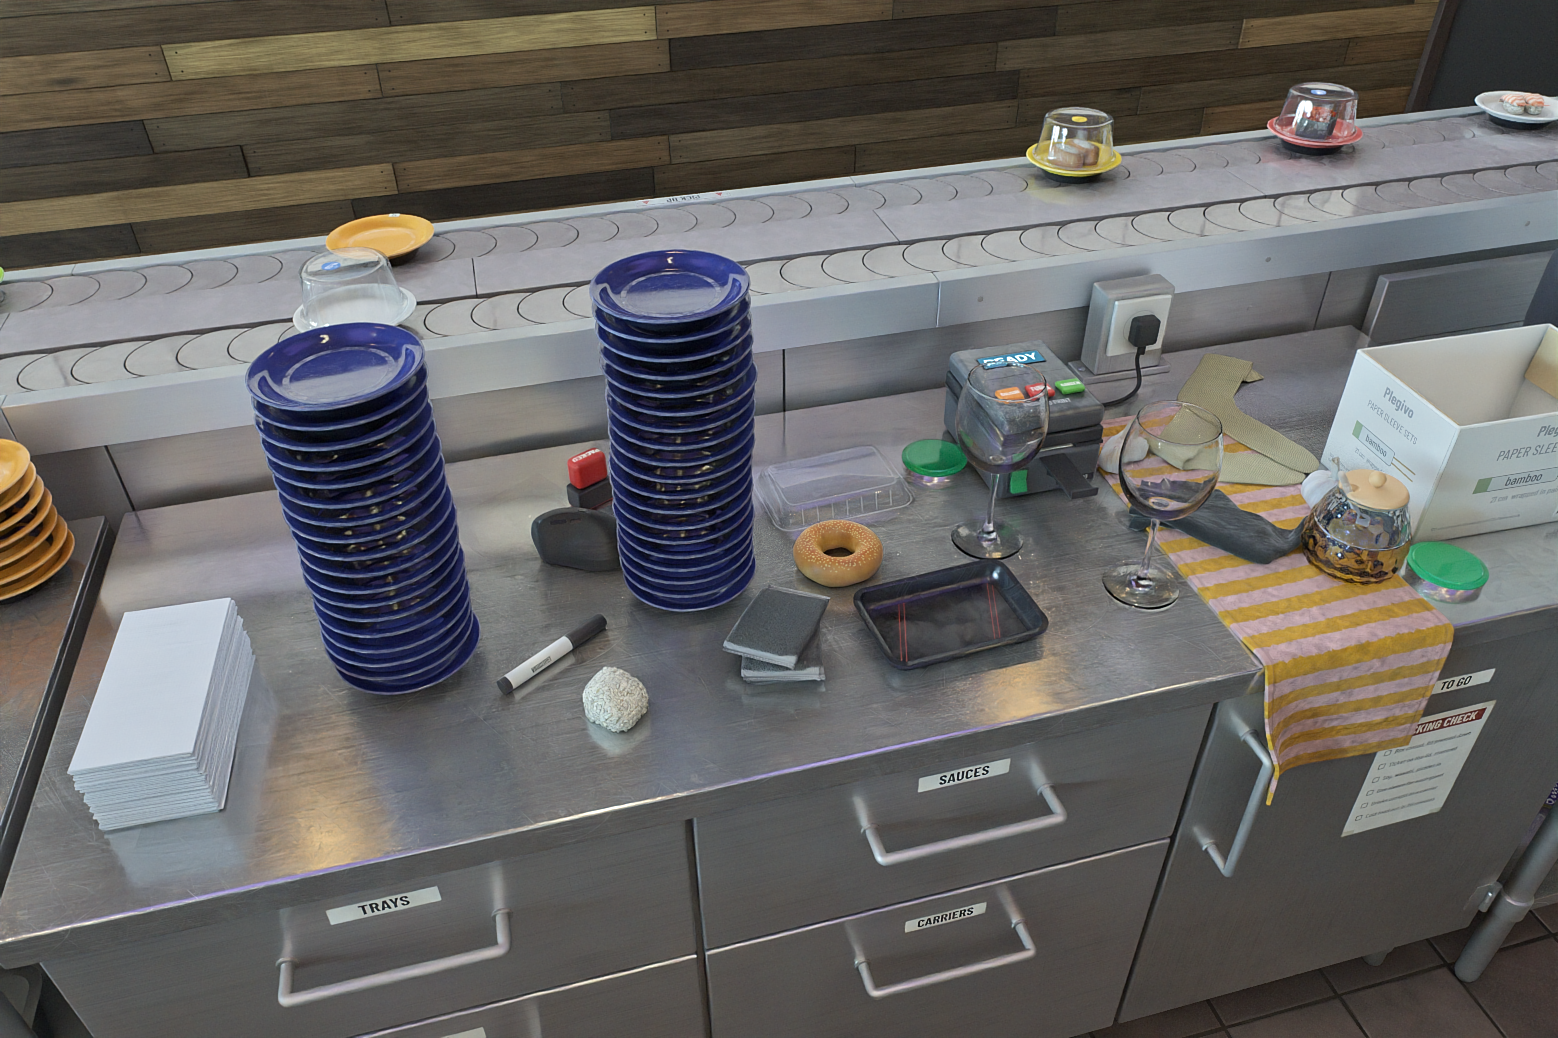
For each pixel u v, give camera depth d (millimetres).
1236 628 1223
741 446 1124
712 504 1142
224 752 1080
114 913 970
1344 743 1297
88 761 996
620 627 1245
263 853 1017
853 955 1328
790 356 1563
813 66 3751
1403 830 1495
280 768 1094
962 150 4062
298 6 3268
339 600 1065
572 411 1526
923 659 1168
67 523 1408
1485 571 1279
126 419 1363
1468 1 4203
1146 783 1273
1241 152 1920
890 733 1118
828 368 1591
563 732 1125
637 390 1056
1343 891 1554
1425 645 1220
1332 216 1703
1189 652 1202
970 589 1284
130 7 3169
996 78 3935
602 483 1407
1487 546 1334
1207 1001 1831
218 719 1076
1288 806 1383
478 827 1036
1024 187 1810
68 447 1365
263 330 1464
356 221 1665
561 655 1201
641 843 1108
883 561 1328
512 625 1250
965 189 1807
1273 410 1575
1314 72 4240
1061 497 1422
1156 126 4204
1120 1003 1598
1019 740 1147
